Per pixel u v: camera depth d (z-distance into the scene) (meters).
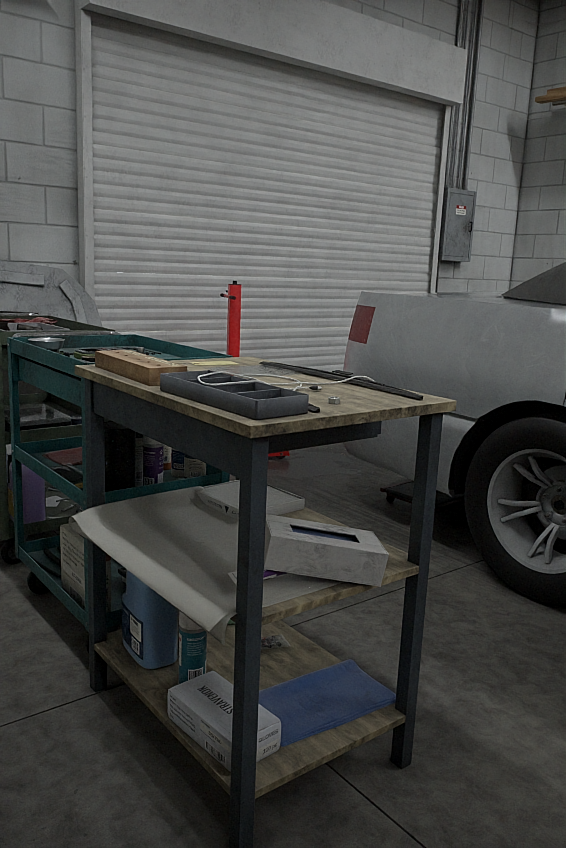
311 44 4.482
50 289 3.889
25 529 2.578
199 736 1.473
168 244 4.314
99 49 3.874
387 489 3.412
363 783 1.589
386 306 3.042
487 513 2.635
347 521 3.237
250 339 4.804
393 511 3.398
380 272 5.445
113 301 4.160
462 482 2.797
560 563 2.457
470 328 2.651
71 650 2.075
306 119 4.789
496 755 1.701
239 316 4.171
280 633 1.944
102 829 1.429
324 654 1.848
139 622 1.728
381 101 5.153
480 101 5.824
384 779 1.605
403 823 1.479
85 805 1.490
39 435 2.543
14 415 2.308
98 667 1.871
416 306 2.896
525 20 5.965
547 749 1.731
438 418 1.476
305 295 5.024
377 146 5.206
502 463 2.565
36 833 1.412
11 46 3.622
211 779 1.581
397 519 3.291
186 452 1.385
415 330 2.872
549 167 6.111
